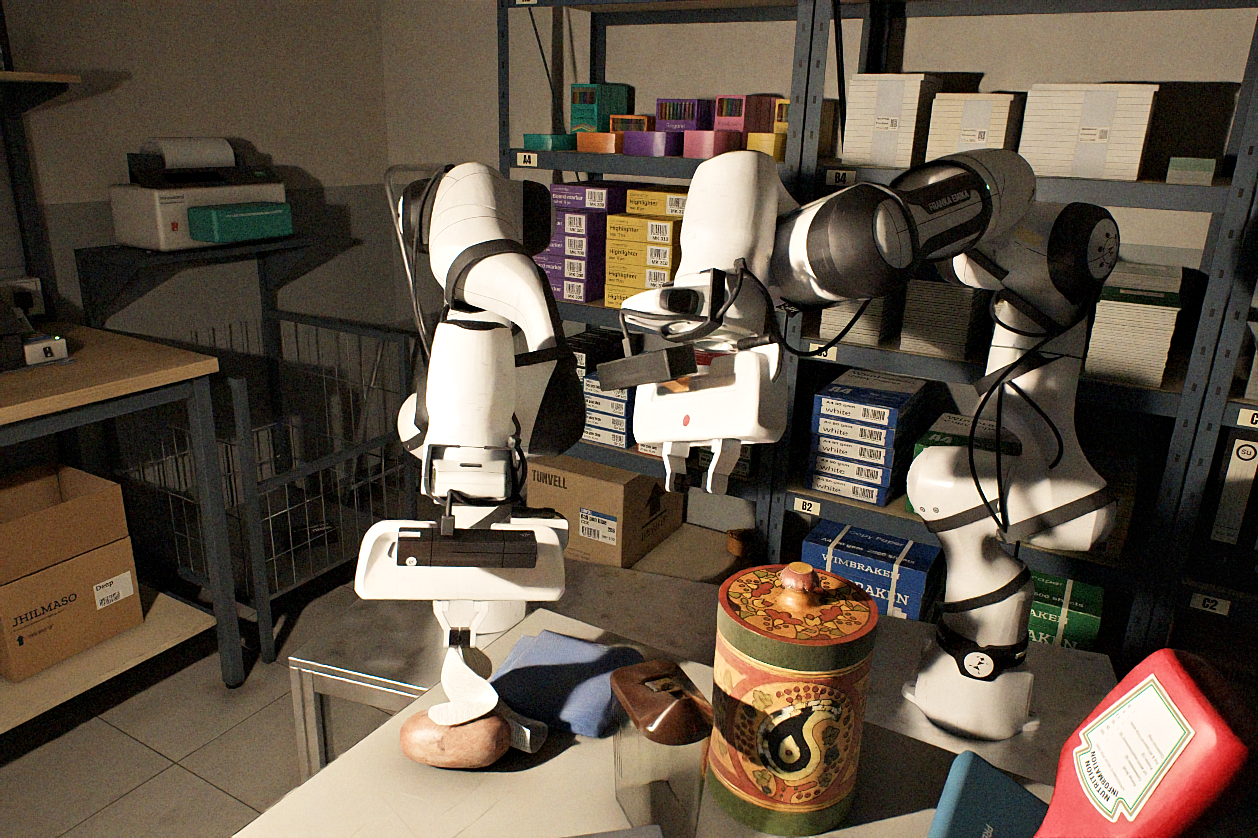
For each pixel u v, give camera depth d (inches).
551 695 37.32
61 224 95.39
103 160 97.92
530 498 111.26
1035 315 43.63
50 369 77.79
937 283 80.17
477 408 33.77
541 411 37.42
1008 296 43.96
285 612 107.81
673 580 64.36
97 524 83.84
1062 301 43.51
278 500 120.93
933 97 84.66
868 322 84.28
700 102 95.46
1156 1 81.10
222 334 114.68
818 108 80.20
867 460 88.70
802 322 93.55
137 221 95.14
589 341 110.85
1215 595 74.08
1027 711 49.12
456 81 123.59
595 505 106.44
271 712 89.93
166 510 112.40
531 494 111.01
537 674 38.66
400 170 112.43
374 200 132.62
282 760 83.36
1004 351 45.35
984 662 47.53
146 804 77.64
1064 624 82.13
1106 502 43.60
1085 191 71.39
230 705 90.81
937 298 80.60
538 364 39.11
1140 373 73.86
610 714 36.67
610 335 114.21
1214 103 81.54
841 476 90.39
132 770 81.57
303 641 102.05
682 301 30.76
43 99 84.39
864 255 30.46
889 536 95.08
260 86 112.84
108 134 97.87
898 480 91.98
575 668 39.22
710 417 30.76
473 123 123.94
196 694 92.35
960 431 89.38
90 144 96.44
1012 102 77.52
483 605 34.46
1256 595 73.92
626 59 109.85
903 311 91.34
